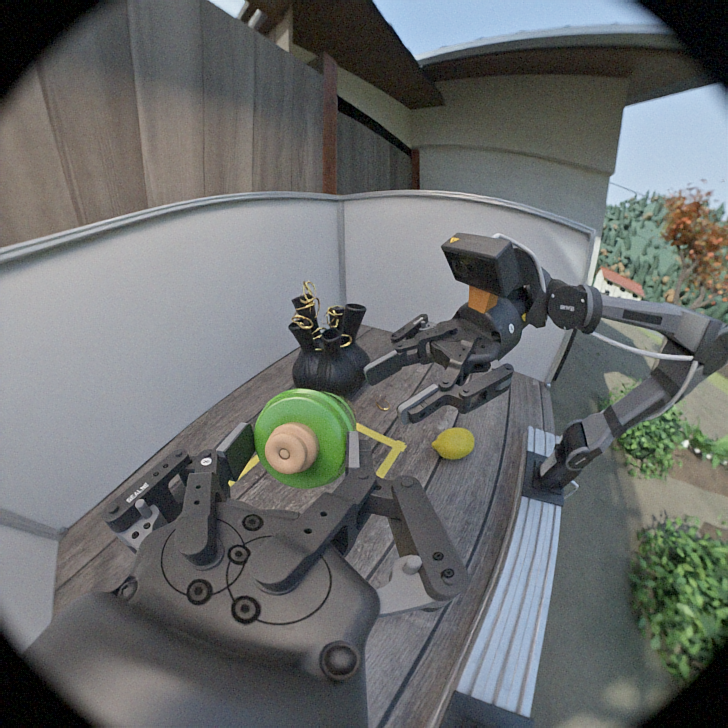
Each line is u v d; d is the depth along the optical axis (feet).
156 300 1.076
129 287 0.816
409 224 2.202
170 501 0.182
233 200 1.277
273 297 2.226
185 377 1.529
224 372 1.943
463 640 0.380
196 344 1.568
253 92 0.753
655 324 0.301
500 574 0.611
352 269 2.974
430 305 2.644
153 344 1.155
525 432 1.529
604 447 0.600
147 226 0.750
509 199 4.316
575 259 1.286
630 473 2.389
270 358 2.478
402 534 0.206
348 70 1.466
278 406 0.423
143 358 1.087
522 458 1.329
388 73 1.619
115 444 0.852
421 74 1.591
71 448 0.474
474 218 1.760
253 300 2.008
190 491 0.168
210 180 1.121
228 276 1.644
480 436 1.628
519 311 0.673
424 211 2.013
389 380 2.276
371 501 0.267
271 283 2.130
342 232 2.668
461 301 2.386
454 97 2.620
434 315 2.683
